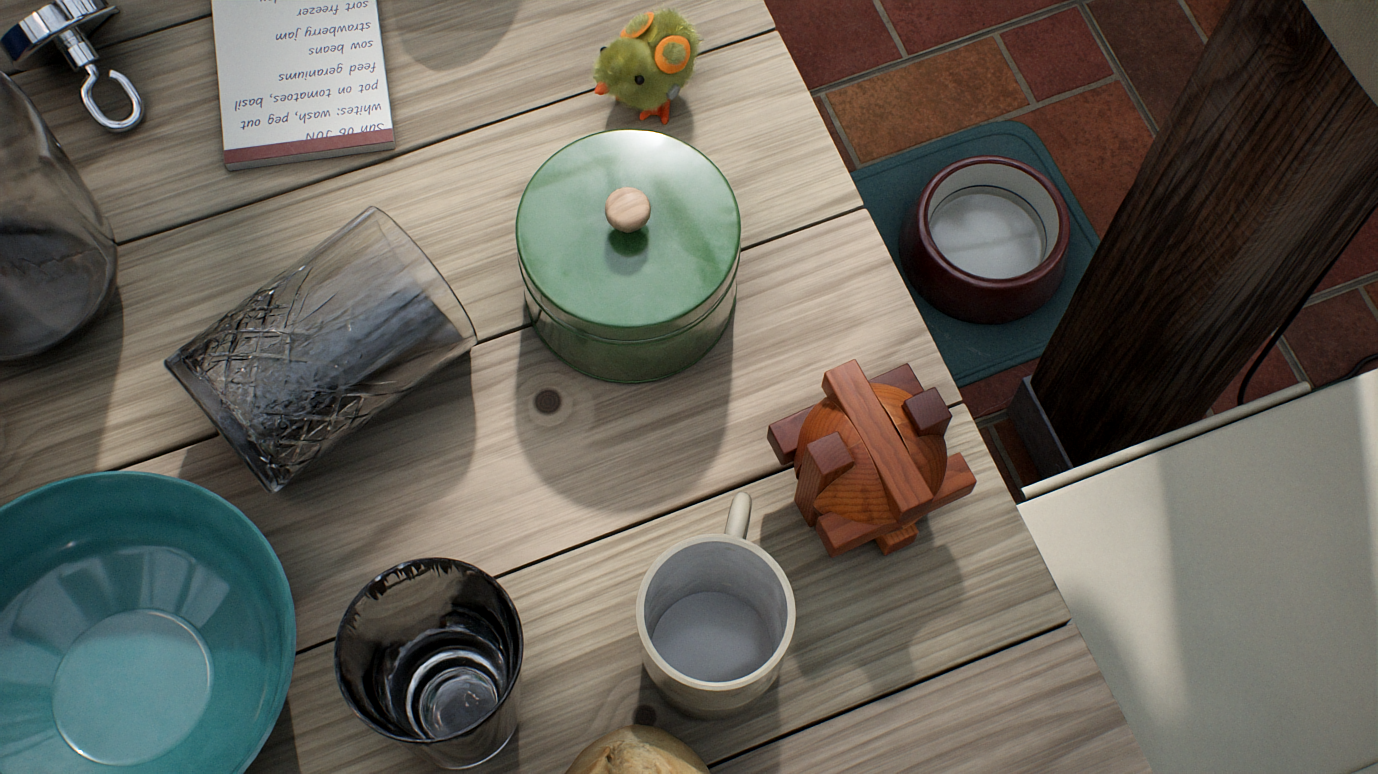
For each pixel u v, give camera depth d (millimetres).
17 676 928
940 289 1850
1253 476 1257
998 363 1851
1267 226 1217
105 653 943
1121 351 1502
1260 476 1257
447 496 988
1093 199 1939
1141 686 1193
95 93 1096
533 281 953
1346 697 1192
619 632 956
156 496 923
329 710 937
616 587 967
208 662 941
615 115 1094
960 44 2024
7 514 905
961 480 936
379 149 1079
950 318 1874
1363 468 1260
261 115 1080
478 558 973
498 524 981
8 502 985
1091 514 1244
